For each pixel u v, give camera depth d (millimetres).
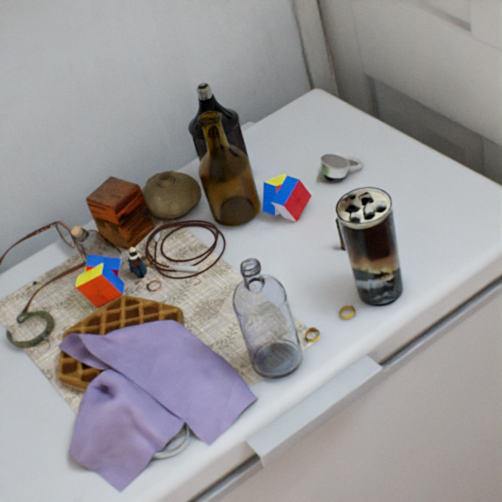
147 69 1814
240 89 1953
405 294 1429
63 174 1808
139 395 1327
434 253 1478
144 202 1623
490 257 1457
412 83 1835
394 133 1717
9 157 1733
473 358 1546
